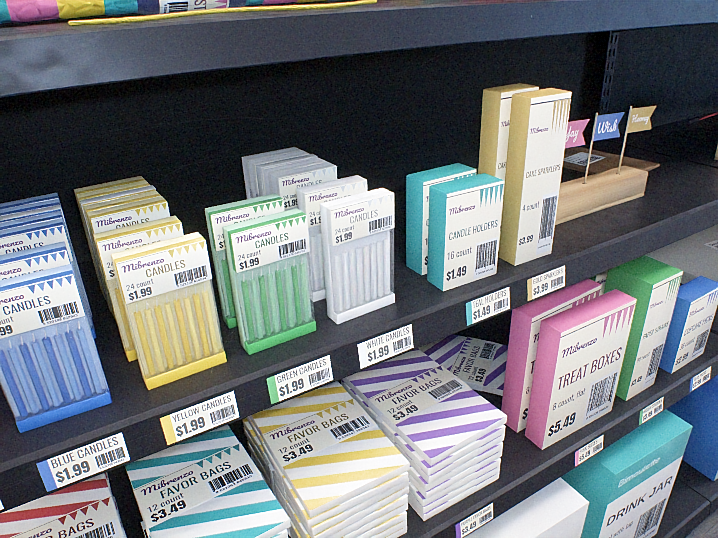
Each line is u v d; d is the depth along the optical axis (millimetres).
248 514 567
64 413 433
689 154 1018
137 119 688
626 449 894
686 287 898
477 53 924
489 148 624
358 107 845
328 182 558
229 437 667
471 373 924
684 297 871
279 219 475
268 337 510
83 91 645
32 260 426
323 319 555
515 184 608
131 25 378
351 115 844
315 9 482
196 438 667
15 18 476
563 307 760
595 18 595
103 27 370
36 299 391
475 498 715
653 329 824
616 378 816
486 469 715
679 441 929
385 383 768
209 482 605
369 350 533
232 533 547
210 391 463
